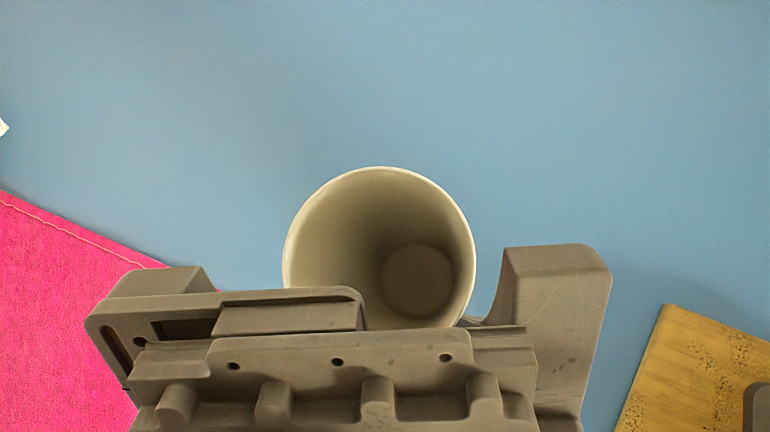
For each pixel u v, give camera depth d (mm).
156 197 382
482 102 339
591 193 313
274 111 373
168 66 402
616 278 301
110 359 103
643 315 294
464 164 334
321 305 92
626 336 294
